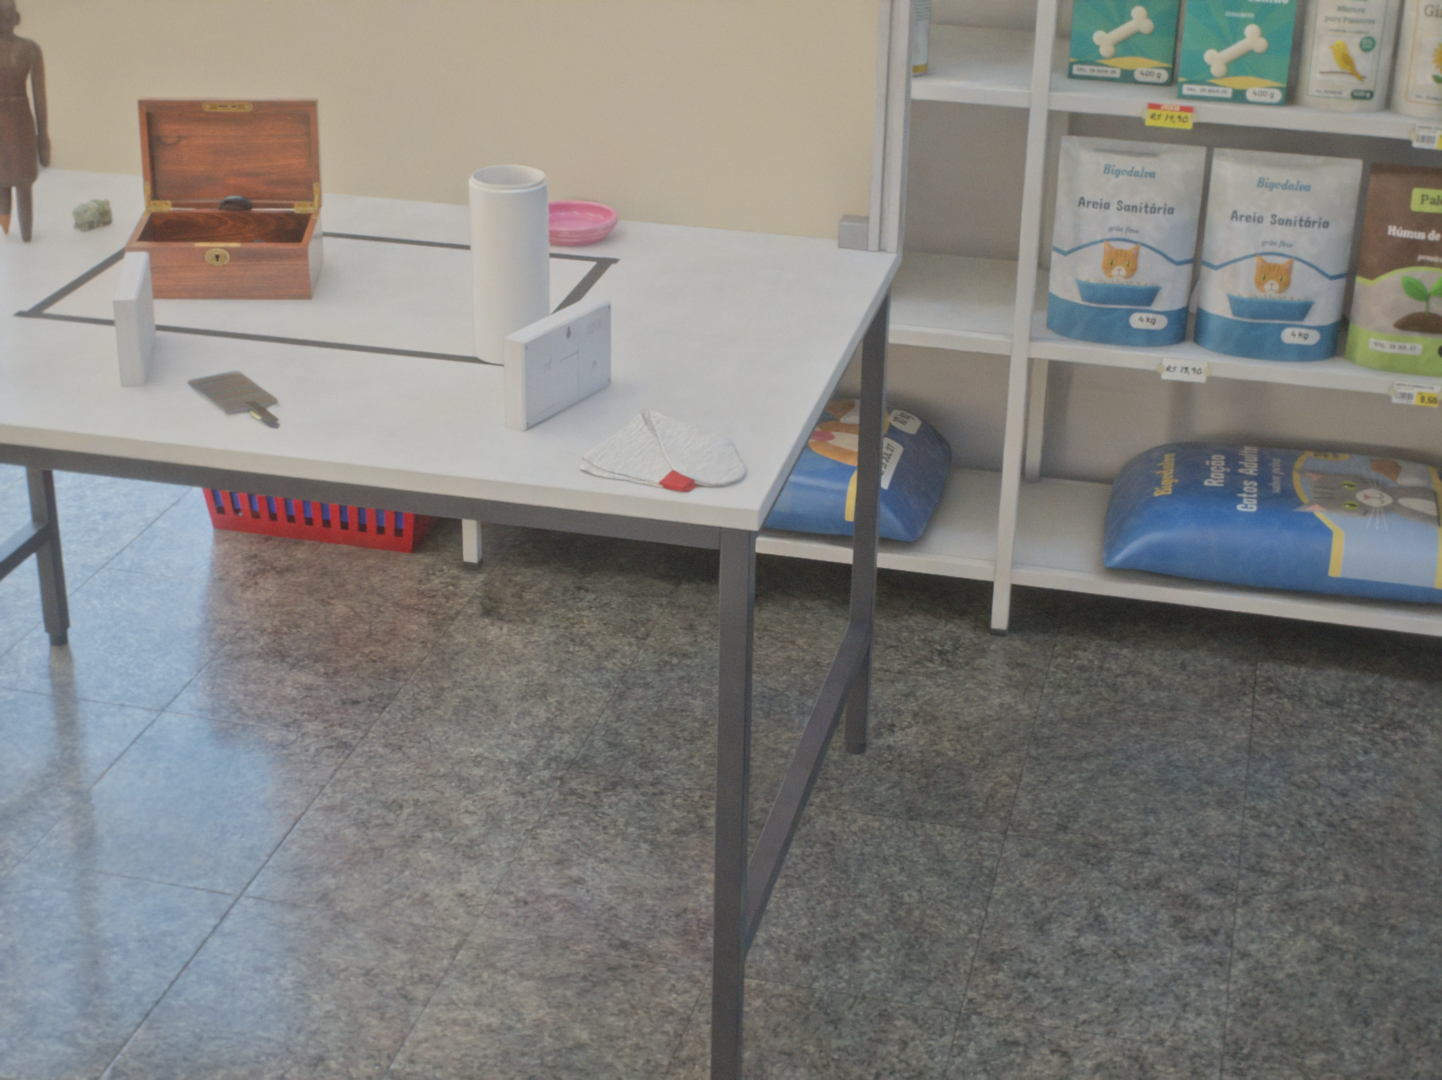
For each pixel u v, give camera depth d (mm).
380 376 2635
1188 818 3252
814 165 3082
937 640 3720
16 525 4044
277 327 2772
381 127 3202
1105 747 3424
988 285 3754
